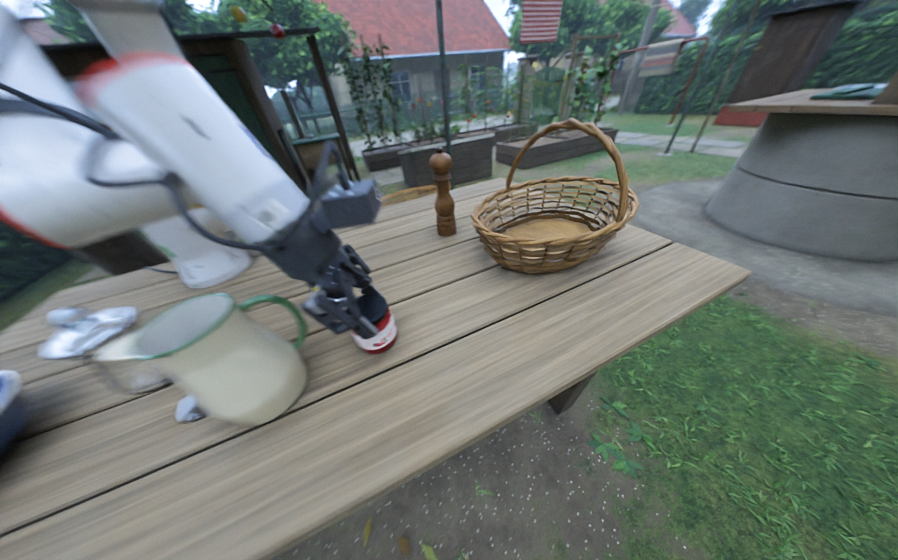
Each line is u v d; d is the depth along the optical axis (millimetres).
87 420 320
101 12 309
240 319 248
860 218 1250
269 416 287
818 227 1365
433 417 280
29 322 520
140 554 211
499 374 313
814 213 1355
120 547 215
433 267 524
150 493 247
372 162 4309
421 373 326
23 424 324
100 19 314
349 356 361
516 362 324
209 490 245
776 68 3822
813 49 3491
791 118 1364
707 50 5268
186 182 187
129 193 217
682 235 1744
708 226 1802
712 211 1878
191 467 263
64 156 196
